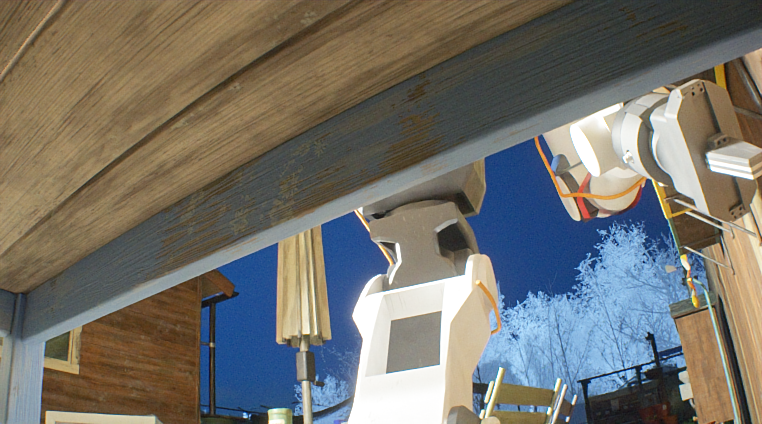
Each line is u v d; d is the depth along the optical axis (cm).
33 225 44.0
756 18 21.7
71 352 283.6
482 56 30.3
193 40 28.2
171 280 41.6
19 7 23.5
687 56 23.5
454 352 59.8
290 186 35.6
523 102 27.8
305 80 32.4
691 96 39.5
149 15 26.0
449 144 29.6
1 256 49.5
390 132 32.3
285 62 30.8
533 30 28.9
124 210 43.5
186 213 41.6
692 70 24.4
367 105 34.1
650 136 47.7
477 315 67.5
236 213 37.9
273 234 36.1
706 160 40.3
